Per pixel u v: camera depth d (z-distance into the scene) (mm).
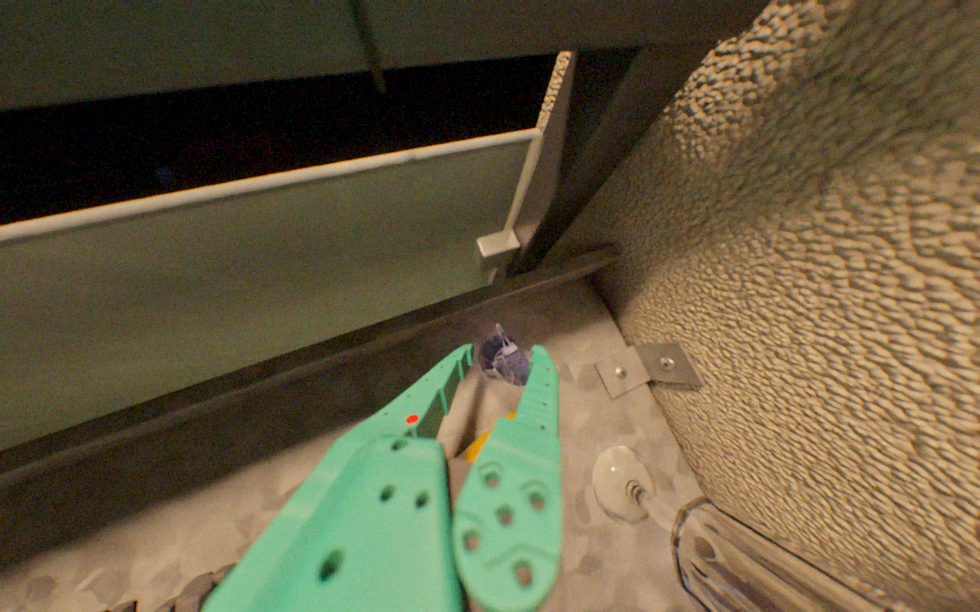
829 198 76
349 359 147
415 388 89
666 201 127
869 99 64
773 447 116
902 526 84
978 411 64
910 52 57
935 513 76
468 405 159
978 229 57
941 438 71
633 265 162
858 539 97
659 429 171
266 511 129
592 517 149
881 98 63
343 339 125
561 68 165
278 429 141
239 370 115
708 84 95
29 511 117
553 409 75
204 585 110
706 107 98
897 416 78
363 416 149
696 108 101
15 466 94
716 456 149
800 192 82
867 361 80
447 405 94
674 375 156
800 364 97
